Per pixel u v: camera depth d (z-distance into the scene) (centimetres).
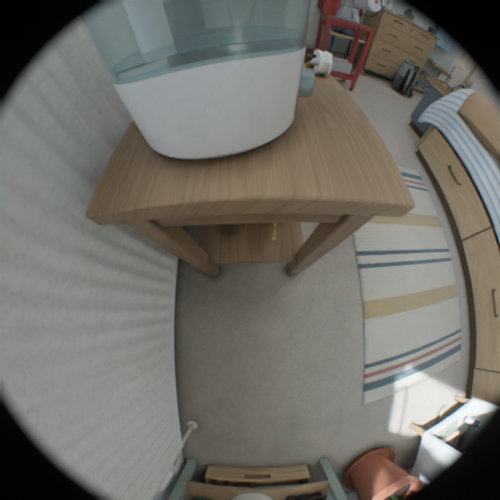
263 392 48.4
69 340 12.0
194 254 36.1
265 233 48.8
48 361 8.7
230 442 41.6
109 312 19.6
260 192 13.2
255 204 13.9
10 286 6.5
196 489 24.7
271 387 49.0
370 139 15.6
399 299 55.5
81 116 12.0
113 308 20.7
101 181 14.8
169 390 32.1
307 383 48.8
